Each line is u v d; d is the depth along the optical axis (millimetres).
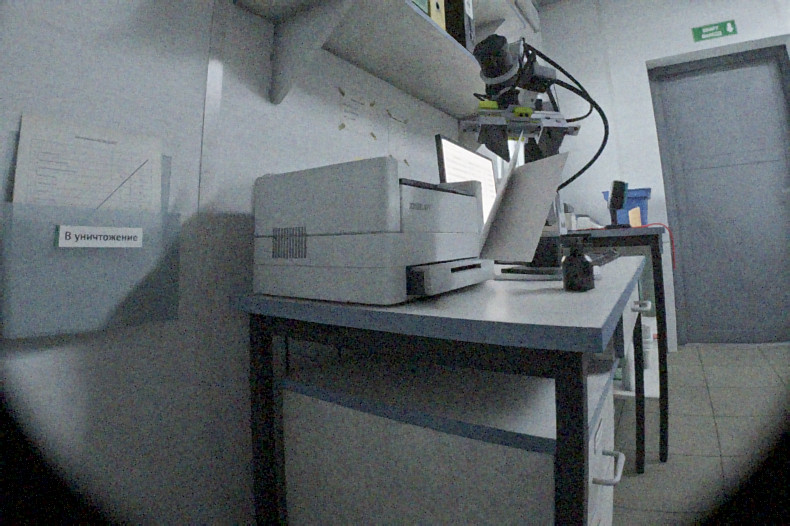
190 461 622
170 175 673
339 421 615
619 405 1801
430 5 946
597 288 643
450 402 574
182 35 716
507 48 684
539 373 426
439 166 1088
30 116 500
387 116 1257
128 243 558
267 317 677
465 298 602
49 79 526
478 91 1378
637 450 1231
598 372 659
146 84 652
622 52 2973
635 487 1139
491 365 457
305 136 953
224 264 739
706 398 1734
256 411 659
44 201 496
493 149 644
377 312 518
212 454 656
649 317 2619
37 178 494
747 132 2613
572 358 406
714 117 2745
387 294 540
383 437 568
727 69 2723
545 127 651
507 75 700
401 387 643
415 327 485
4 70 474
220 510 645
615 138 2932
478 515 474
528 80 635
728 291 2561
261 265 686
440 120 1565
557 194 880
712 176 2712
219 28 784
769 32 2421
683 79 2889
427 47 1049
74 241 497
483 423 498
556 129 650
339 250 593
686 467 1194
